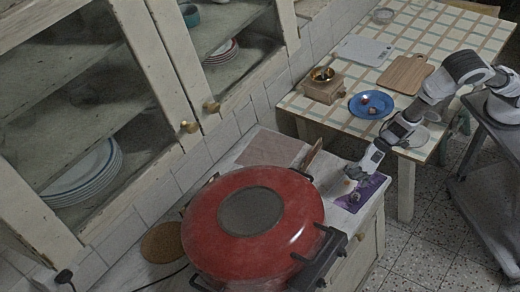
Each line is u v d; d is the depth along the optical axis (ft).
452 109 7.802
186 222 5.886
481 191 8.887
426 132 7.414
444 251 8.659
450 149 10.069
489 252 8.271
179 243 6.363
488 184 8.979
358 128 7.587
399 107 7.851
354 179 6.344
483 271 8.423
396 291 8.234
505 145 6.907
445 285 8.282
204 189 6.172
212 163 7.126
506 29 9.049
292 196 5.998
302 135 8.540
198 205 5.970
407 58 8.523
